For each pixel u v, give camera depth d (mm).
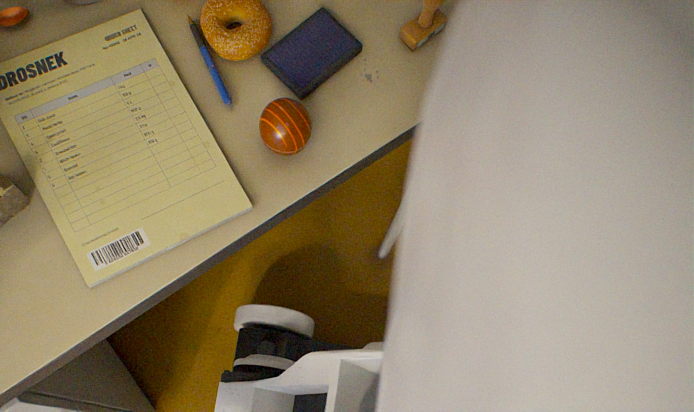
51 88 575
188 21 612
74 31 597
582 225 53
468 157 92
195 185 571
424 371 105
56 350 535
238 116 597
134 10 608
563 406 50
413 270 139
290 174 591
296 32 608
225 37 586
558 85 58
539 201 57
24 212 556
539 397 52
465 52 108
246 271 1342
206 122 592
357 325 1345
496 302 65
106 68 585
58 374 719
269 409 615
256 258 1351
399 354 143
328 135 603
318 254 1367
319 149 599
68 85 578
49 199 554
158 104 583
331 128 605
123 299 550
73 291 547
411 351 124
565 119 57
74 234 550
